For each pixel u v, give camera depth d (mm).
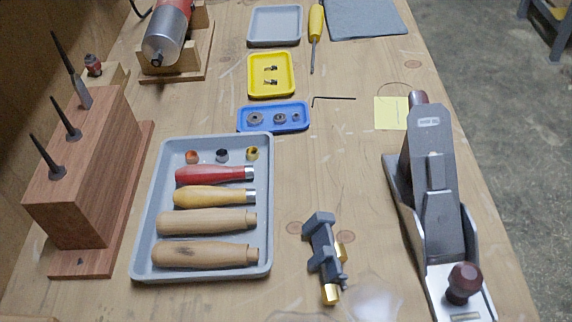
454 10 2557
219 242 488
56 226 480
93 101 559
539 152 1750
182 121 685
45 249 536
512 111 1927
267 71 756
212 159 618
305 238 519
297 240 518
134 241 535
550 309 1307
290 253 507
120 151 567
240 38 843
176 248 484
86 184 473
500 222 514
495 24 2425
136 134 625
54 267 503
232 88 735
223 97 720
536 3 2246
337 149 617
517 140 1805
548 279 1375
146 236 517
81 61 731
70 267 502
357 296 465
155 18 715
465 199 541
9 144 531
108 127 536
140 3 978
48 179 468
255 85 730
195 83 753
